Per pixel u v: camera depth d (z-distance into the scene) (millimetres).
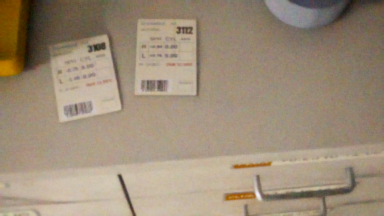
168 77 675
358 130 654
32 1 718
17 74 677
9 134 646
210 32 703
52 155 637
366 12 718
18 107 660
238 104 665
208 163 651
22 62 668
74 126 651
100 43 692
